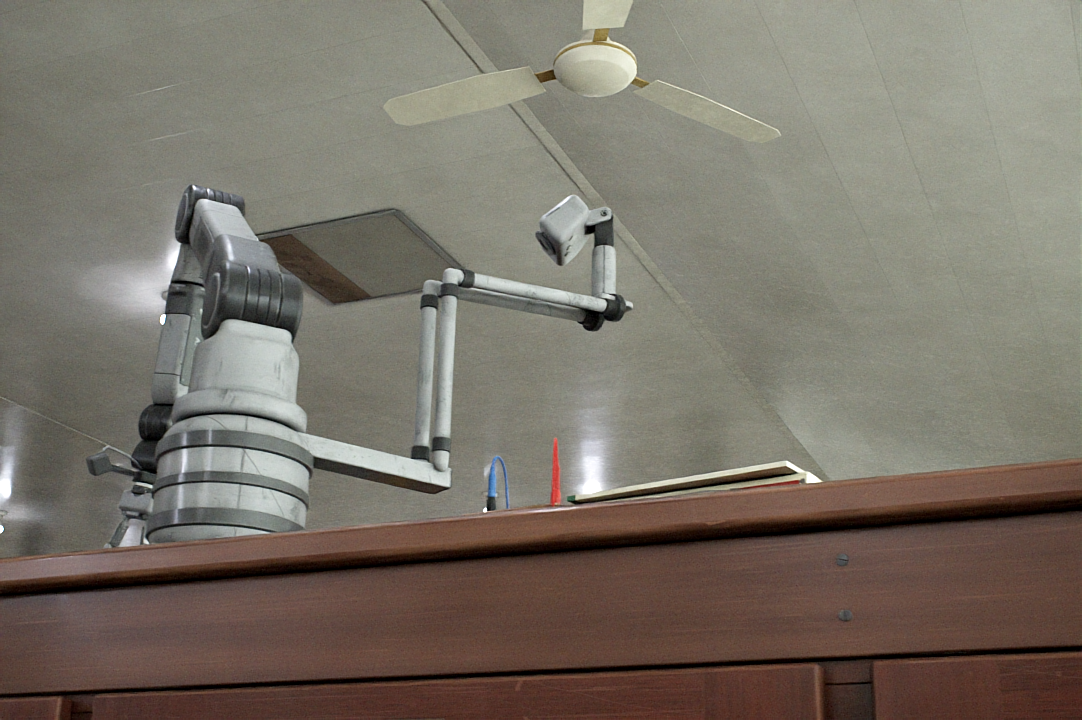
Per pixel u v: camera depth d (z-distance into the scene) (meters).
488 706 1.011
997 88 3.796
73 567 1.205
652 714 0.961
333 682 1.094
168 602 1.175
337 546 1.105
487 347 6.399
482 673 1.039
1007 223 4.553
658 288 5.752
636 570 1.017
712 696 0.948
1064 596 0.894
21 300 6.031
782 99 4.093
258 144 4.746
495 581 1.060
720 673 0.951
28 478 8.574
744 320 5.926
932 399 6.400
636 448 7.726
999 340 5.539
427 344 1.703
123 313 6.136
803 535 0.976
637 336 6.234
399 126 4.614
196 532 1.409
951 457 7.219
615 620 1.010
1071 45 3.535
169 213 5.236
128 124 4.645
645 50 3.990
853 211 4.705
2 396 7.188
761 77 3.999
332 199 5.101
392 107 3.728
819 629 0.949
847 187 4.545
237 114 4.569
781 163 4.481
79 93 4.474
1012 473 0.915
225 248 1.629
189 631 1.156
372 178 4.947
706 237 5.171
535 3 3.873
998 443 6.825
